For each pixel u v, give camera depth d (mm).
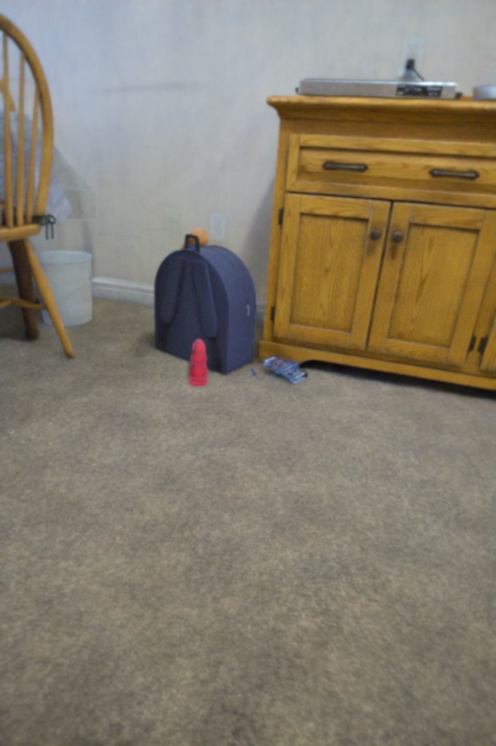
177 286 1532
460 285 1358
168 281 1548
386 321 1457
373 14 1526
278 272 1518
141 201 2025
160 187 1974
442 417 1371
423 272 1369
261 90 1714
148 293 2184
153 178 1968
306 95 1329
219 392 1432
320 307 1504
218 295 1451
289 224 1428
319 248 1431
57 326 1535
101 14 1773
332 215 1382
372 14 1527
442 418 1365
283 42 1633
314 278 1473
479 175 1229
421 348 1458
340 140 1296
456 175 1216
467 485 1076
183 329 1597
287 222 1428
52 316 1516
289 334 1572
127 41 1784
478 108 1158
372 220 1353
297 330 1558
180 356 1650
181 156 1896
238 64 1702
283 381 1532
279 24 1615
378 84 1259
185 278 1515
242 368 1608
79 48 1847
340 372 1628
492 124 1186
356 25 1551
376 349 1502
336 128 1304
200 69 1747
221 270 1443
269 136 1768
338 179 1344
